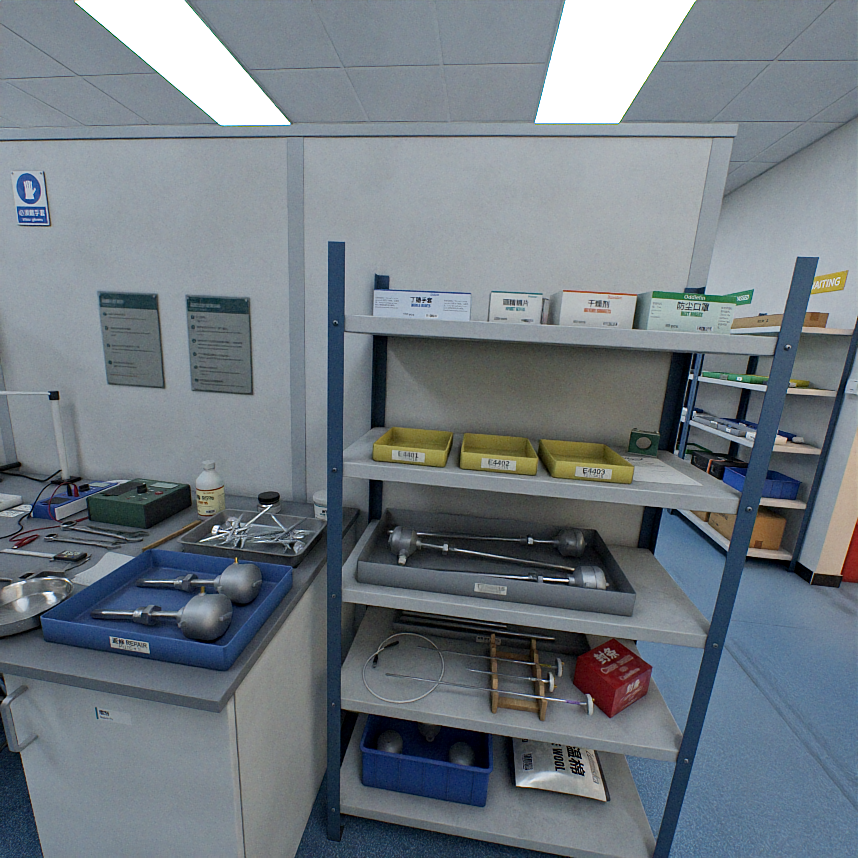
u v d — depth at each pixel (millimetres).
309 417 1300
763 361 3196
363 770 1133
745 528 801
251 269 1225
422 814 1084
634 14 1845
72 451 1444
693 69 2198
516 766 1171
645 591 1013
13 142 1238
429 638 1248
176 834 740
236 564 835
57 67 2478
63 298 1325
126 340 1322
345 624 1317
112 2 1935
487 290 1151
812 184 2830
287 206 1173
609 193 1062
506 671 1137
